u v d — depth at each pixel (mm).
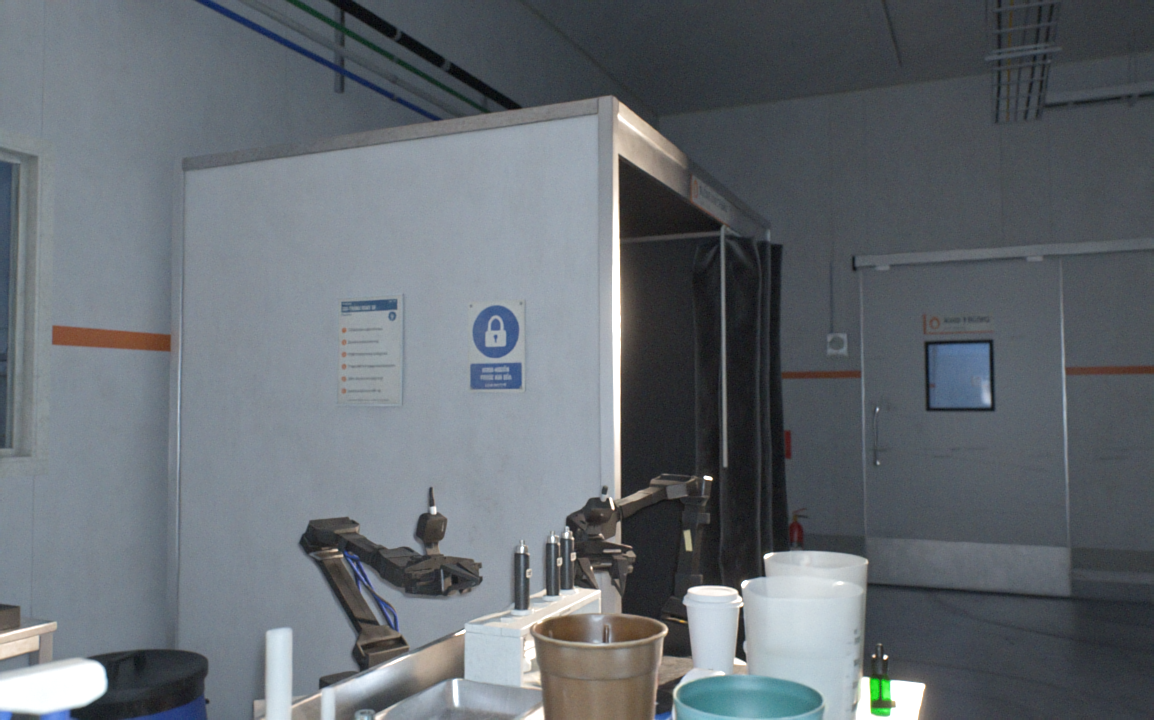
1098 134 6376
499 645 1332
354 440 2668
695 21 5767
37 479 2608
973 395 12197
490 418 2495
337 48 3735
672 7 5560
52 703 712
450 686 1317
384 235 2656
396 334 2611
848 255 7000
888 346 6801
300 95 3654
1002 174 6603
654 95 7157
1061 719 3904
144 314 2953
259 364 2818
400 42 4155
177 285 2953
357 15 3866
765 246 3808
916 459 6693
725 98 7236
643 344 4303
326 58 3805
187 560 2899
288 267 2789
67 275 2708
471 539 2503
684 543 2051
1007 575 6428
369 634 1823
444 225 2578
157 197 3010
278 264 2804
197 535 2887
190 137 3142
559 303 2428
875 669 1290
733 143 7387
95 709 2242
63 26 2715
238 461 2834
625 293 4349
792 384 7125
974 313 6581
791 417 7118
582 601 1520
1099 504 6282
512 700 1283
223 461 2858
